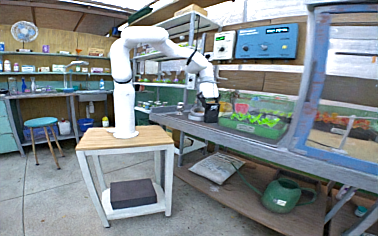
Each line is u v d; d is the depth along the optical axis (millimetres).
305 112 421
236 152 1731
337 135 713
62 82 1932
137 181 966
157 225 812
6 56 1347
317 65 371
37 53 1474
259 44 817
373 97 743
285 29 694
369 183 291
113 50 593
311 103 404
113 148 610
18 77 1532
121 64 612
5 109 1148
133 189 878
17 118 1517
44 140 1531
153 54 1590
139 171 1434
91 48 1951
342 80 868
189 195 1136
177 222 850
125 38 534
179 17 1243
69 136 1749
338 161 364
